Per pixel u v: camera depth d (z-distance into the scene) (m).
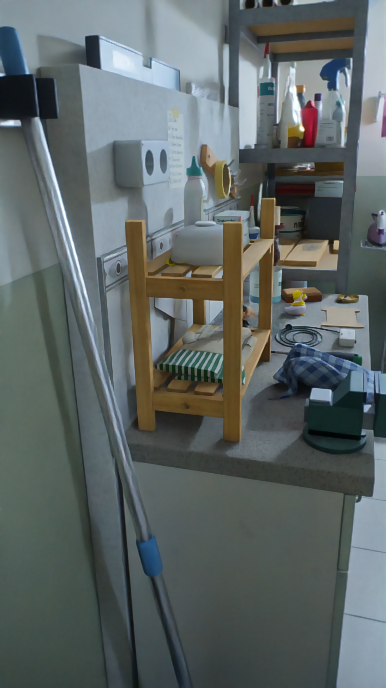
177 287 0.812
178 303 1.165
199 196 0.989
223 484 0.865
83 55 0.829
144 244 0.807
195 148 1.223
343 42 2.066
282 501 0.844
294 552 0.871
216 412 0.869
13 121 0.654
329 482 0.801
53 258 0.793
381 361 2.927
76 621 0.966
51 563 0.861
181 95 1.100
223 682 1.024
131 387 0.943
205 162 1.263
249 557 0.902
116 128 0.822
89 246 0.787
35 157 0.626
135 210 0.919
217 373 0.902
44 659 0.864
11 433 0.726
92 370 0.710
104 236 0.812
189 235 0.871
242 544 0.896
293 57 2.275
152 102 0.953
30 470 0.779
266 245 1.030
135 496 0.769
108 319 0.830
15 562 0.761
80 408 0.896
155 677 1.076
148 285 0.823
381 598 1.654
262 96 1.708
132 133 0.881
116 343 0.865
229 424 0.869
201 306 1.197
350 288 2.954
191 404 0.876
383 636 1.527
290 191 2.521
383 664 1.445
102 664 1.098
